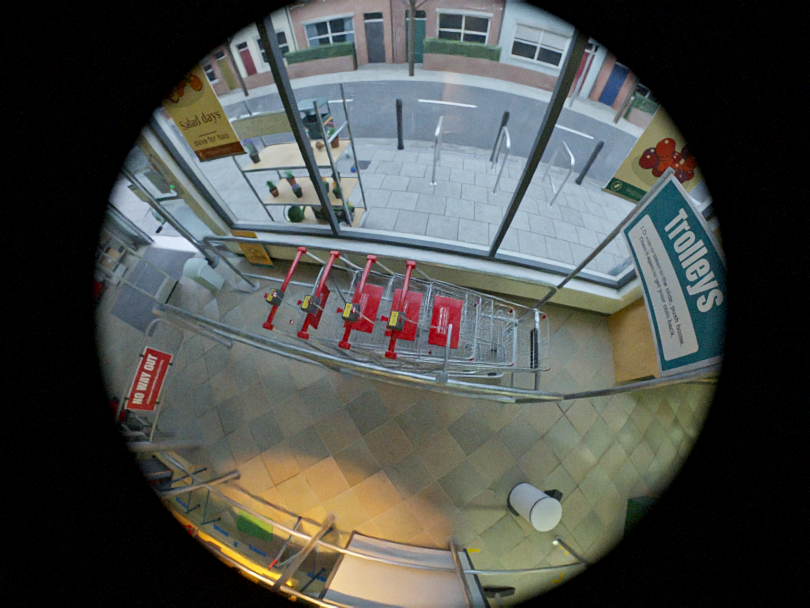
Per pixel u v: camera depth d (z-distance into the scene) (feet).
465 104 15.967
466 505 4.839
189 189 5.068
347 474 5.244
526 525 4.430
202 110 2.947
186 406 5.751
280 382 6.340
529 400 4.462
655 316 1.803
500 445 5.546
